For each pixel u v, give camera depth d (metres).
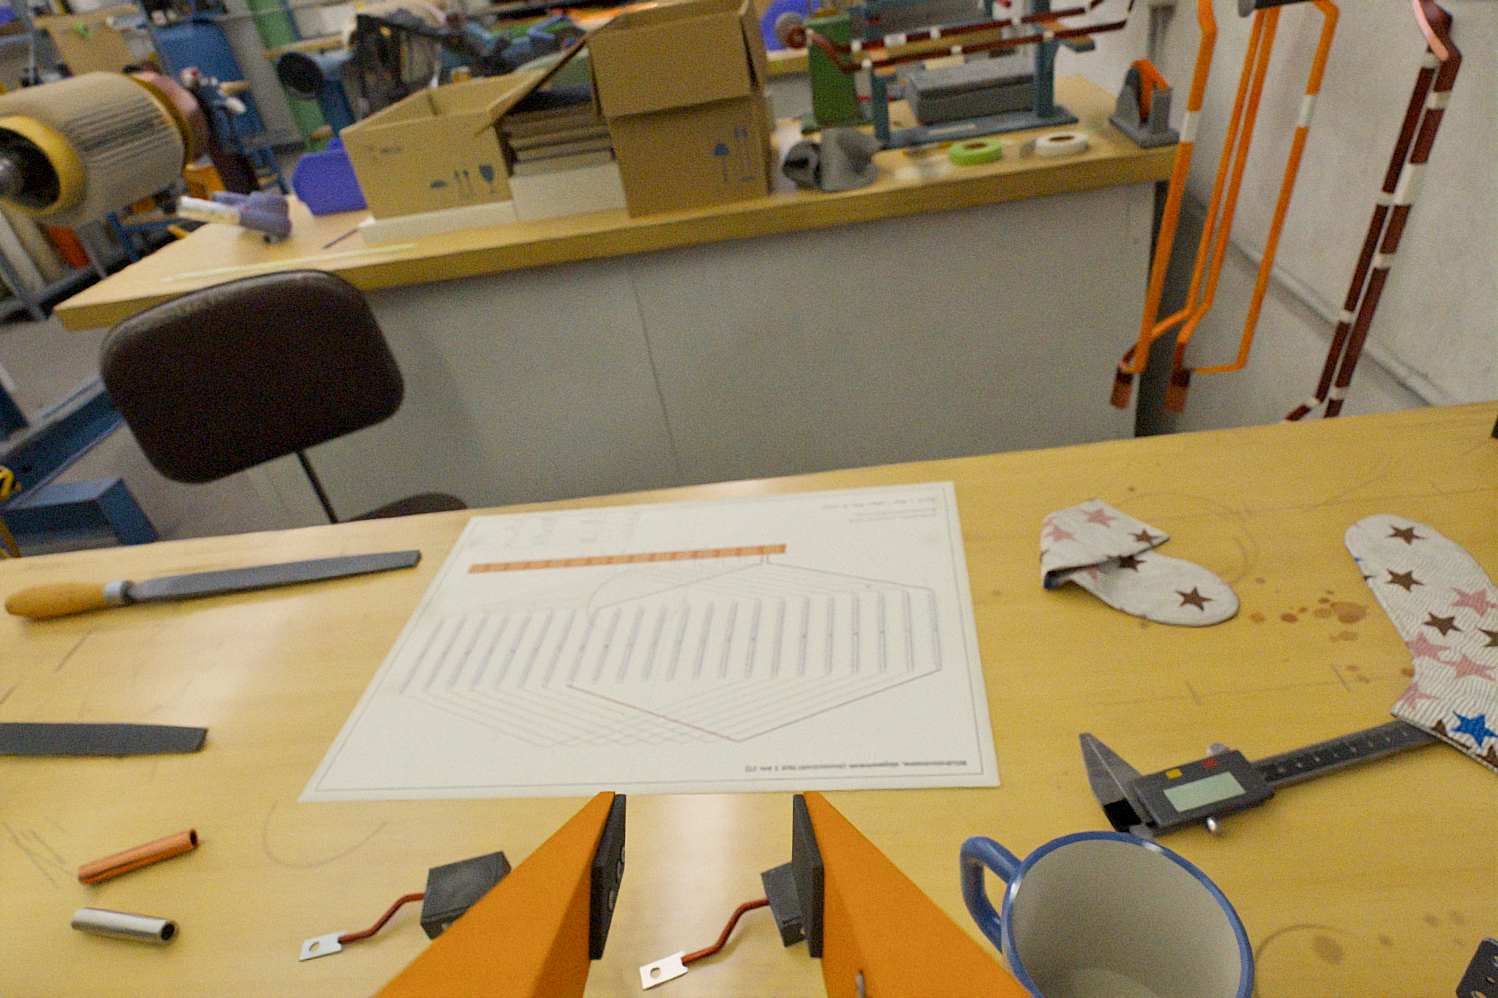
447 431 1.782
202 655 0.681
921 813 0.470
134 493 2.863
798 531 0.696
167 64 5.865
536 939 0.100
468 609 0.678
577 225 1.547
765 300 1.603
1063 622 0.571
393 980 0.090
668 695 0.570
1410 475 0.640
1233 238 1.372
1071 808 0.459
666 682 0.580
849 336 1.635
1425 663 0.496
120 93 2.839
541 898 0.111
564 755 0.541
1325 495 0.636
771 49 3.000
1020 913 0.339
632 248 1.514
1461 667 0.488
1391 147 0.996
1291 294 1.255
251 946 0.465
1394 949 0.380
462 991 0.088
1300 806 0.441
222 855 0.518
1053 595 0.593
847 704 0.540
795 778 0.500
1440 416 0.695
